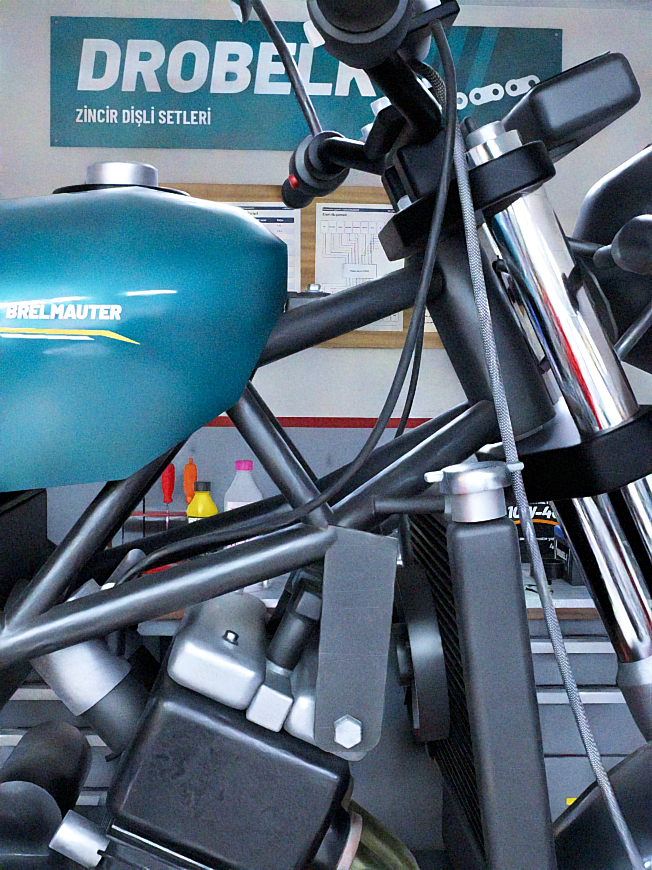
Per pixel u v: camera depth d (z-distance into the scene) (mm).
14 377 630
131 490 697
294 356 2704
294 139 2671
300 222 2677
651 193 755
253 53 2655
